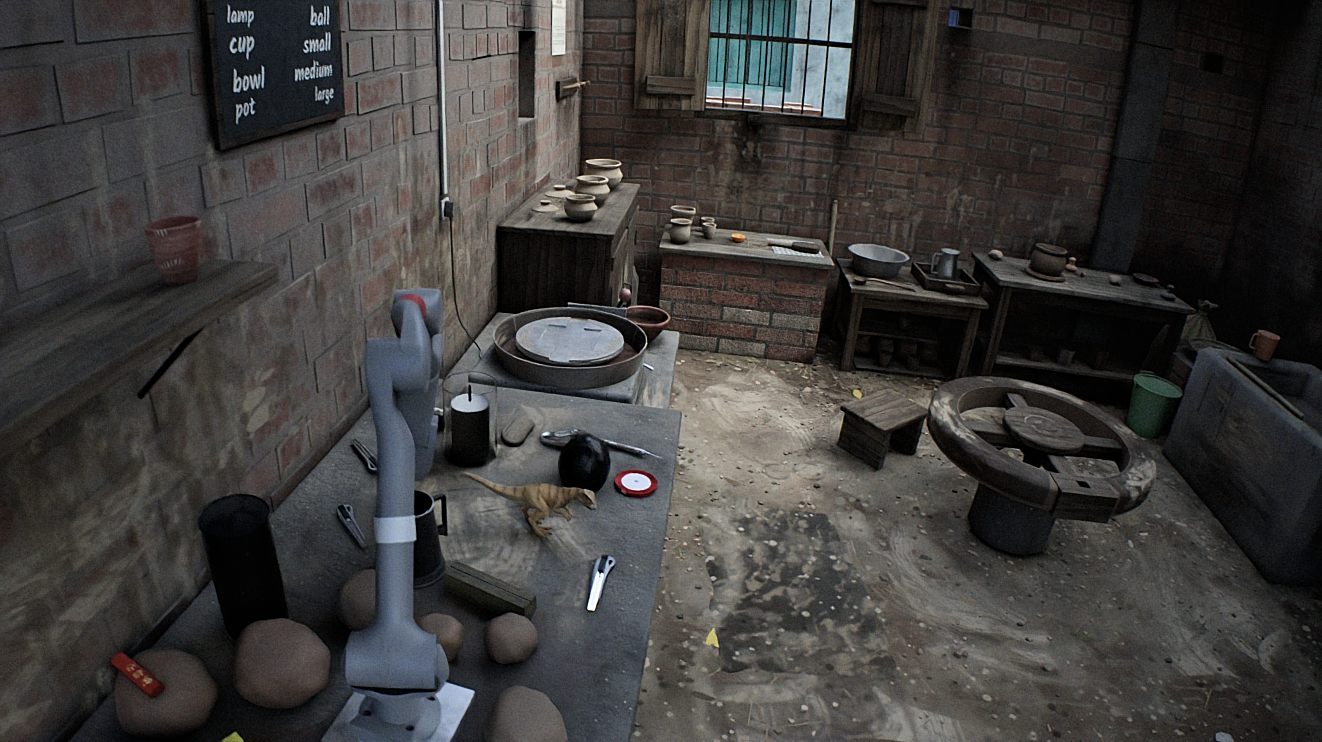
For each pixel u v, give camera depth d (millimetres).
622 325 2126
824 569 2245
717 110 3767
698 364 3695
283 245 1296
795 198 3817
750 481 2726
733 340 3761
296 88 1233
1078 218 3293
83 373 639
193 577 1141
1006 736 1572
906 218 3647
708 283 3683
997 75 3183
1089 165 3170
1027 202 3369
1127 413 3061
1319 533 1721
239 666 900
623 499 1339
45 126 756
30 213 759
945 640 1911
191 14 961
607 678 958
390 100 1637
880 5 3189
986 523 2267
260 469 1307
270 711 911
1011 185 3370
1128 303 2887
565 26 3361
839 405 3260
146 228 831
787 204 3845
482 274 2517
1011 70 3147
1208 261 3073
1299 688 1444
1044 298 3072
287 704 895
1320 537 1724
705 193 3973
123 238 912
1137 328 3249
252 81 1107
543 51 3002
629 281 3307
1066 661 1753
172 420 1058
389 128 1658
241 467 1243
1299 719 1354
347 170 1490
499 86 2447
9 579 771
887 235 3717
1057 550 2208
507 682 959
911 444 2825
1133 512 2346
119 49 847
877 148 3558
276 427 1348
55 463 838
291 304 1349
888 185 3615
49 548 832
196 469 1124
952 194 3505
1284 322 2521
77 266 839
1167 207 3073
